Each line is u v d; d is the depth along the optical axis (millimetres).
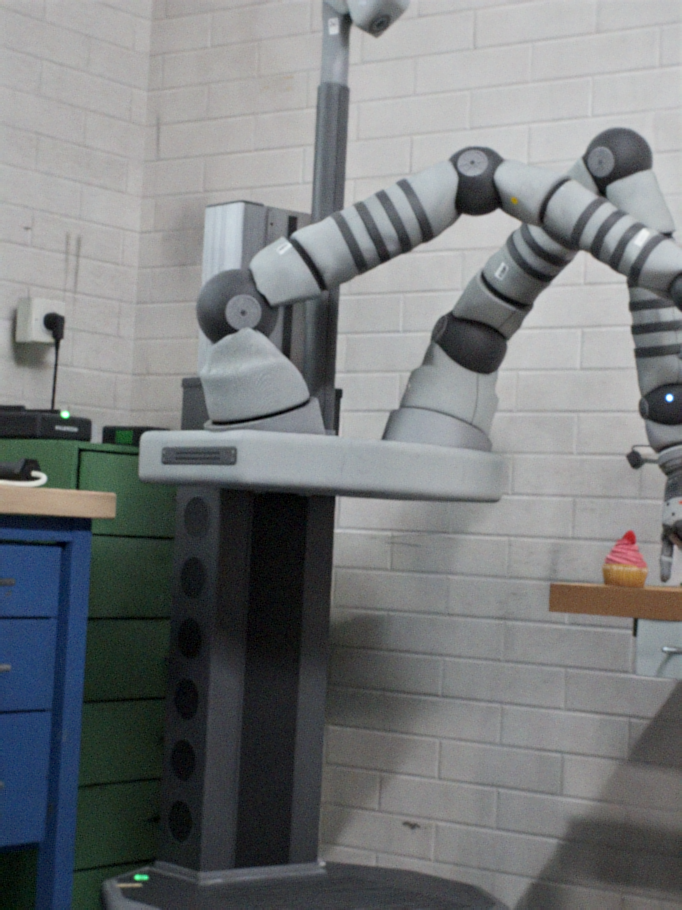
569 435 3500
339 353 3820
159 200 4130
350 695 3754
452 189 2862
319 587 3214
